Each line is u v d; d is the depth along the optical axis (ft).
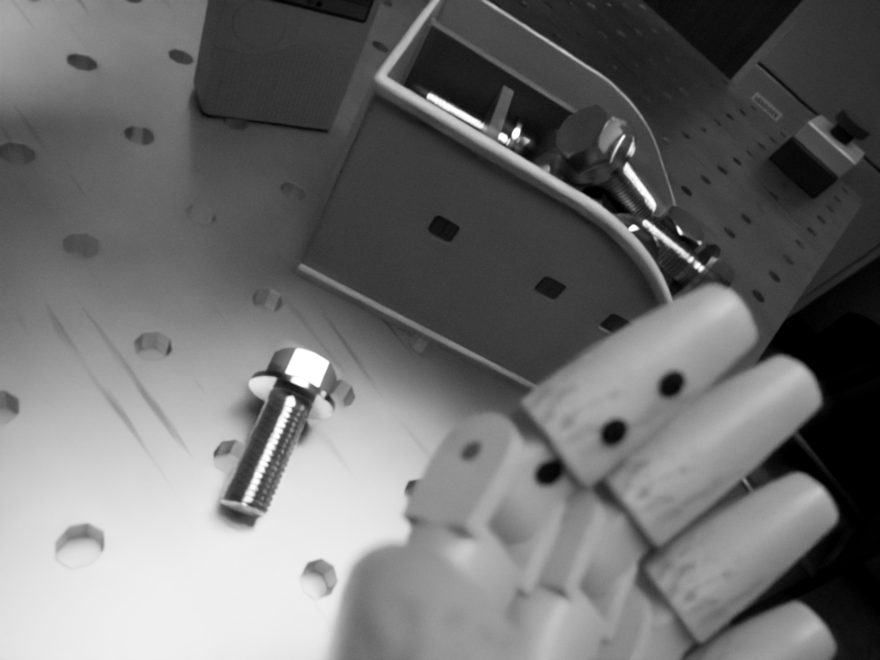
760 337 1.427
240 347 0.780
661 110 2.034
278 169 1.008
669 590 0.293
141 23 1.067
